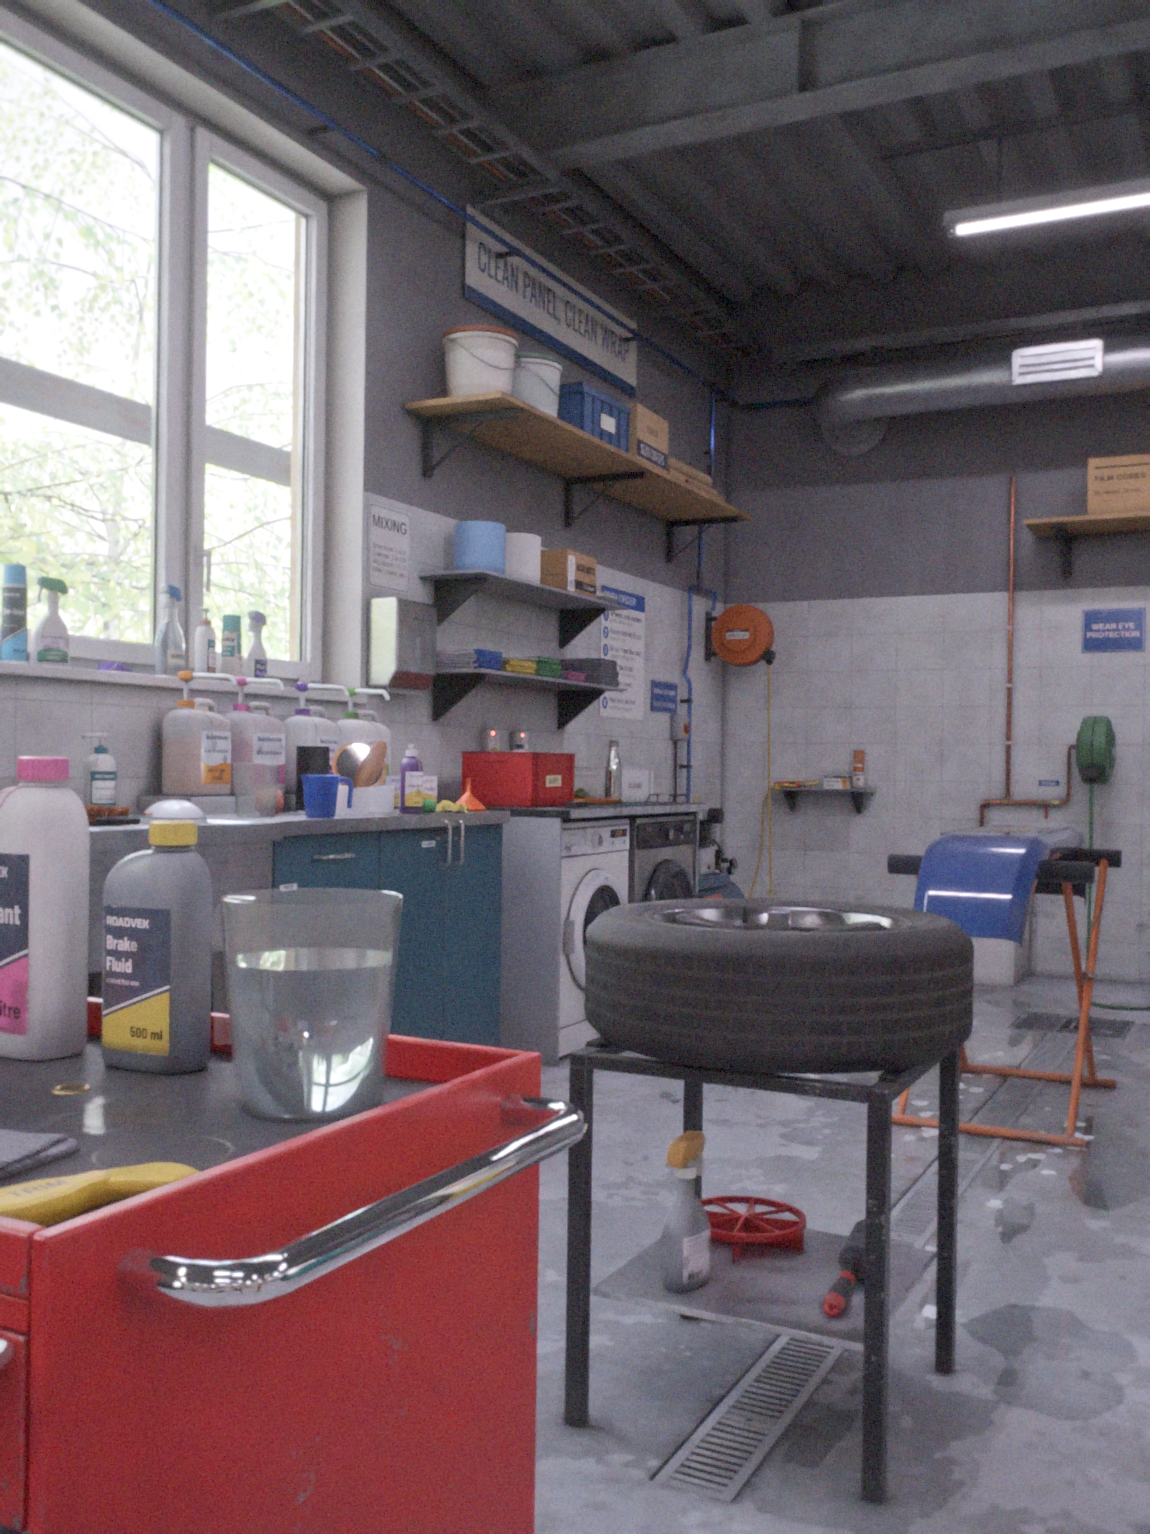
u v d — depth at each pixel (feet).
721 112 16.299
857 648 24.813
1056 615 23.251
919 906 12.393
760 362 25.665
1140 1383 7.748
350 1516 2.597
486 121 15.810
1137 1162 12.172
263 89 14.046
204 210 13.942
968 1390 7.630
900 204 21.345
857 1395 7.549
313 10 13.525
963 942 7.026
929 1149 12.496
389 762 15.247
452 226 17.279
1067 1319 8.643
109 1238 2.046
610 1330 8.374
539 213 18.328
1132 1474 6.738
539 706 19.510
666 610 23.516
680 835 18.981
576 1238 7.149
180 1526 2.189
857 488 24.819
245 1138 2.825
